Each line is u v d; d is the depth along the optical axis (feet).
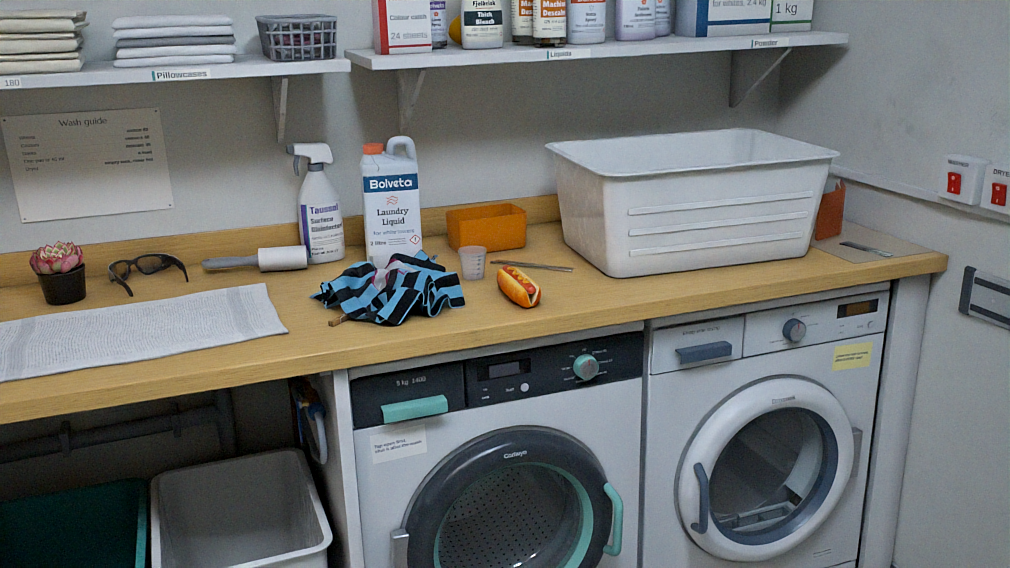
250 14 6.266
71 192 6.195
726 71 7.719
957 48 6.112
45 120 6.009
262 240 6.708
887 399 6.804
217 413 6.818
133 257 6.425
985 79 5.936
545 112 7.252
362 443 5.424
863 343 6.610
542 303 5.640
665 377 6.073
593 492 5.965
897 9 6.560
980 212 6.044
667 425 6.204
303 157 6.687
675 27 7.136
